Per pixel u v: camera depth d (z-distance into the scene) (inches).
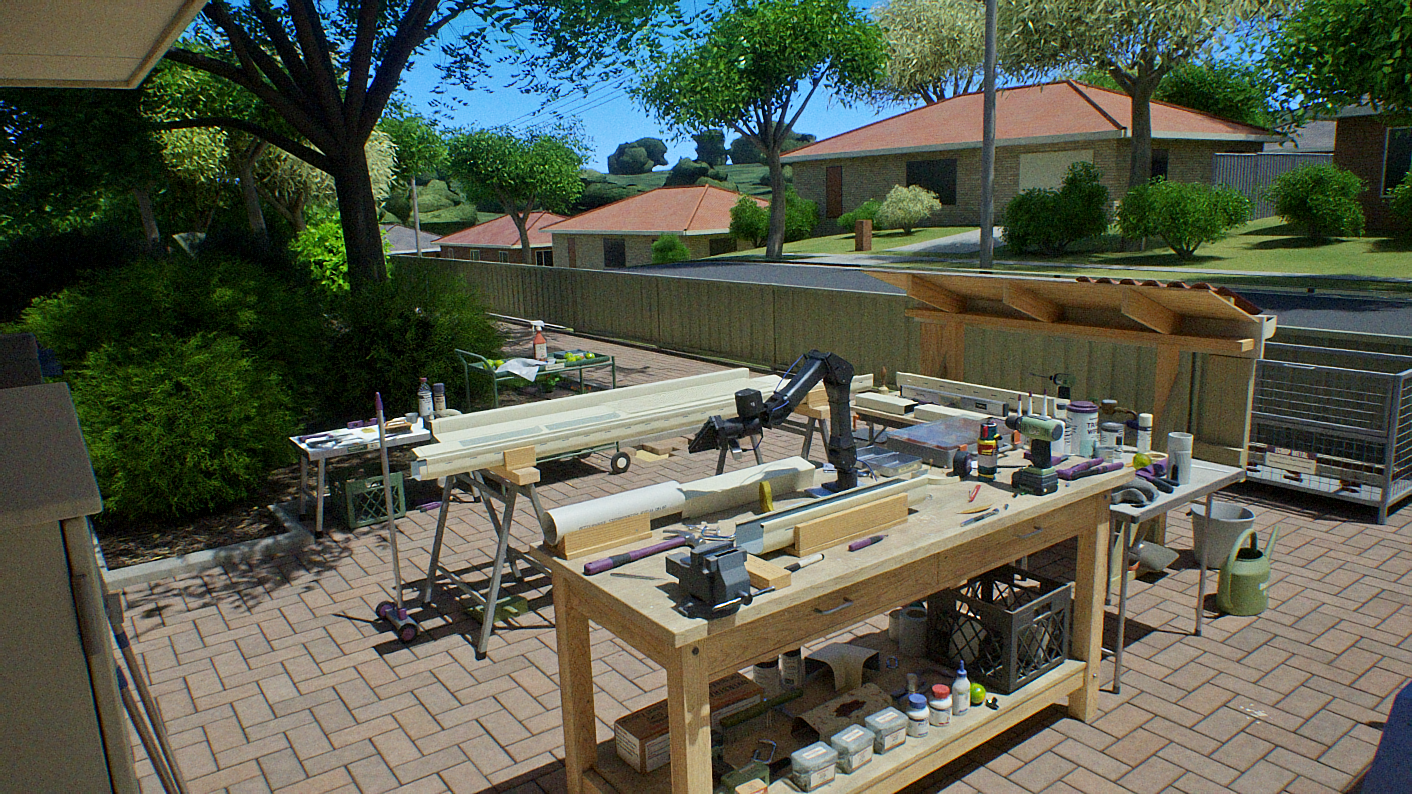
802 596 86.53
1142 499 125.49
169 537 204.84
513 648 151.78
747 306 393.35
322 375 267.83
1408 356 202.85
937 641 130.61
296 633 159.74
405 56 351.50
